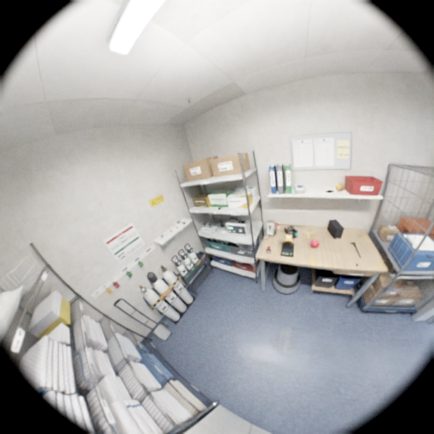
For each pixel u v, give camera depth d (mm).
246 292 1649
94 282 758
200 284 1834
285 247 1187
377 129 560
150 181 1308
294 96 845
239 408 402
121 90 484
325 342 717
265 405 387
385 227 677
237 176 1088
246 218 1916
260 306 1392
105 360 369
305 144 1036
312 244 1067
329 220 1175
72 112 394
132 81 456
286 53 423
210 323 1313
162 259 1470
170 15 157
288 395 414
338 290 1007
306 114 884
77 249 672
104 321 742
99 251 840
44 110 229
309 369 557
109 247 916
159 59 375
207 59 470
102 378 241
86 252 737
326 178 1076
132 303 1053
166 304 1293
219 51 415
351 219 1074
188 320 1386
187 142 1749
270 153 1284
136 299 1104
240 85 846
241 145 1406
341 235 1021
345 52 278
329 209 1195
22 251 293
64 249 577
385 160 623
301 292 1372
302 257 1041
